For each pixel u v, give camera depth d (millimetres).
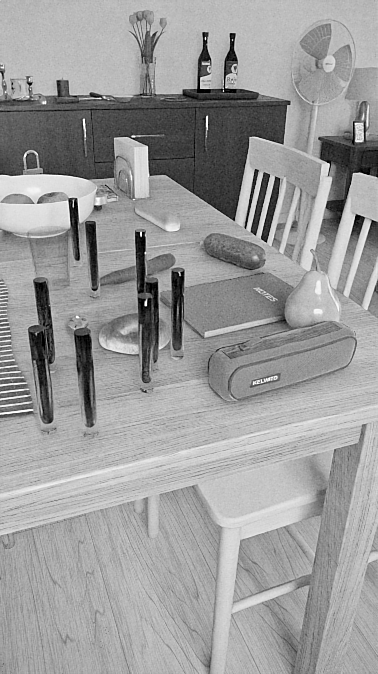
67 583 1290
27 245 1095
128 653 1149
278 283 923
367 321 833
